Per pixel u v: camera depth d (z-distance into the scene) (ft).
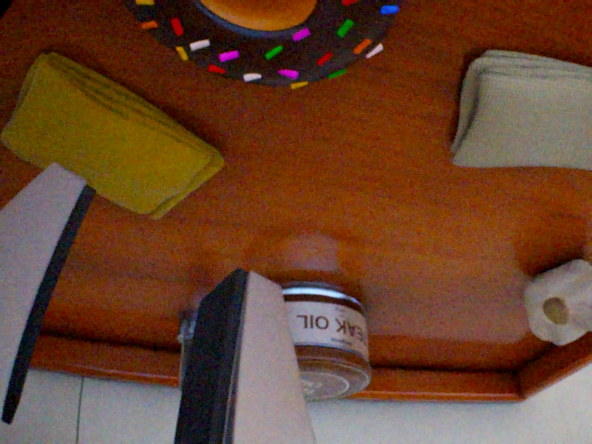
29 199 0.177
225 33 0.517
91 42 0.603
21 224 0.169
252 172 0.889
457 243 1.137
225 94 0.732
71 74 0.624
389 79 0.737
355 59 0.553
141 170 0.772
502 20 0.653
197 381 0.230
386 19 0.505
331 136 0.831
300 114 0.783
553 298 1.189
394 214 1.029
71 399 1.394
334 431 1.659
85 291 1.202
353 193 0.963
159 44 0.634
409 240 1.114
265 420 0.213
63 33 0.574
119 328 1.400
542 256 1.212
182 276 1.174
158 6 0.463
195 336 0.257
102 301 1.253
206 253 1.099
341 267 1.191
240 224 1.019
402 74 0.730
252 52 0.540
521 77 0.699
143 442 1.424
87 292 1.207
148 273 1.151
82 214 0.199
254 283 0.254
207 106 0.747
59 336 1.411
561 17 0.647
